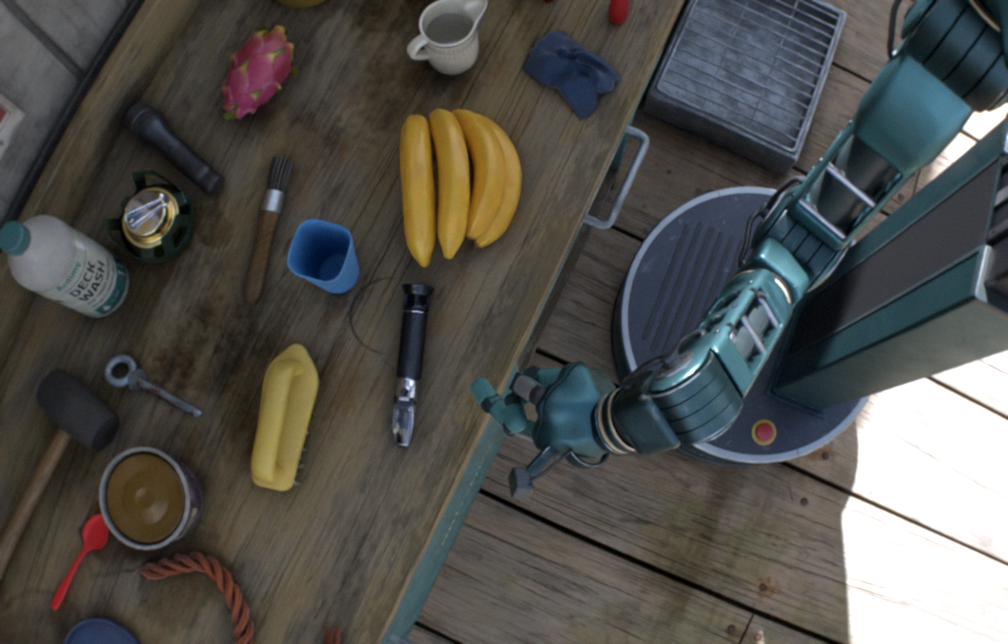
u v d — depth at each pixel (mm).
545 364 1845
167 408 981
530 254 1001
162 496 907
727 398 709
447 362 981
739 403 718
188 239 1010
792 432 1551
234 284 1007
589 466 816
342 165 1030
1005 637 1682
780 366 1557
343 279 931
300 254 937
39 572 947
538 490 1796
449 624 1749
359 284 1001
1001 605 1698
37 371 996
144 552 950
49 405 931
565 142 1026
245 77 980
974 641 1686
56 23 894
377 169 1027
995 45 537
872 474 1773
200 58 1068
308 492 958
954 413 1790
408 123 952
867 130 698
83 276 890
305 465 964
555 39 1039
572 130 1028
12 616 937
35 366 997
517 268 999
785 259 842
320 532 950
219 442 972
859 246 1313
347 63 1056
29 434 981
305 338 992
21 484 969
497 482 1805
